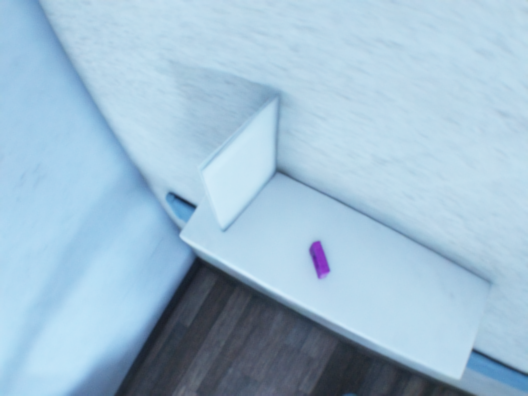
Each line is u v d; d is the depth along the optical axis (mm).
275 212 458
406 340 386
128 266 1087
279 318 1688
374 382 1534
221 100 402
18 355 672
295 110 347
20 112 462
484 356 715
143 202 1005
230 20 277
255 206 462
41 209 612
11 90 422
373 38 220
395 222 428
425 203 356
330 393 1526
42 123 523
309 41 256
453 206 330
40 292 699
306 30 247
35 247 634
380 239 439
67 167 639
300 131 375
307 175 451
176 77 405
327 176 426
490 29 155
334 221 451
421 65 216
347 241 440
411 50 210
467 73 195
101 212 825
